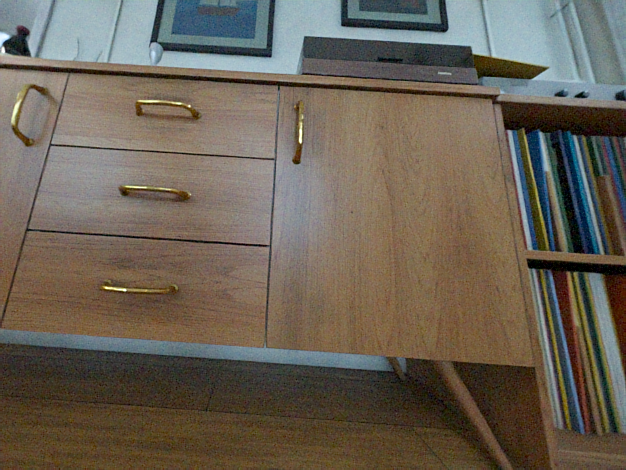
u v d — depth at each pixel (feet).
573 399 1.572
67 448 1.399
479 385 1.792
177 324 1.433
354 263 1.515
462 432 1.758
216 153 1.668
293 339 1.419
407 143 1.693
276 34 3.627
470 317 1.451
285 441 1.562
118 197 1.597
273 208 1.591
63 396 1.853
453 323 1.443
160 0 3.661
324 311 1.453
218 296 1.468
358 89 1.782
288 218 1.574
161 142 1.683
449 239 1.551
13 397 1.803
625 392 1.604
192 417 1.722
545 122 2.026
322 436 1.626
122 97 1.758
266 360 2.647
